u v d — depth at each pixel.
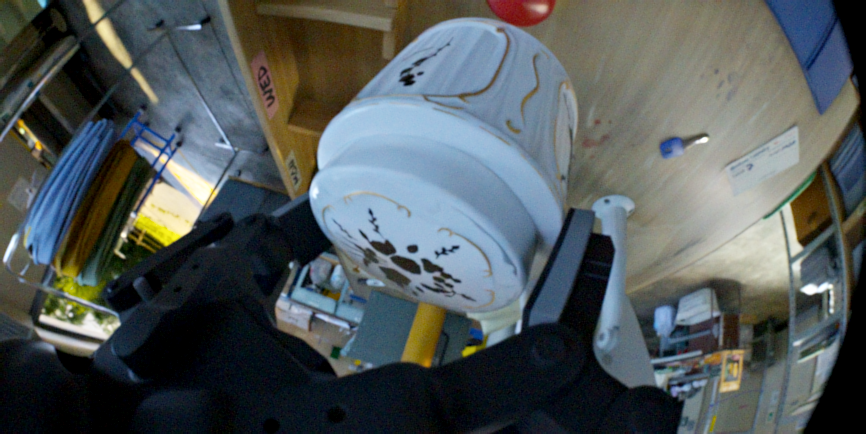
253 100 0.223
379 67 0.230
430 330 0.778
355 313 3.709
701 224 0.211
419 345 0.760
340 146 0.086
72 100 2.299
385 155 0.066
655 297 2.269
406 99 0.066
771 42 0.052
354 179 0.069
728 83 0.102
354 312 3.717
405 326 0.897
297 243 0.108
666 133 0.166
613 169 0.224
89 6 1.484
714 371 1.284
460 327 0.892
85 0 1.433
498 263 0.062
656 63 0.133
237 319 0.062
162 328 0.053
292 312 6.581
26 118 1.635
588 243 0.058
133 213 2.443
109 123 1.170
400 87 0.074
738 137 0.120
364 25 0.164
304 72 0.261
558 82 0.081
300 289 3.928
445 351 0.790
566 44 0.159
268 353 0.052
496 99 0.065
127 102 2.600
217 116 2.246
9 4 1.000
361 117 0.074
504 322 0.358
